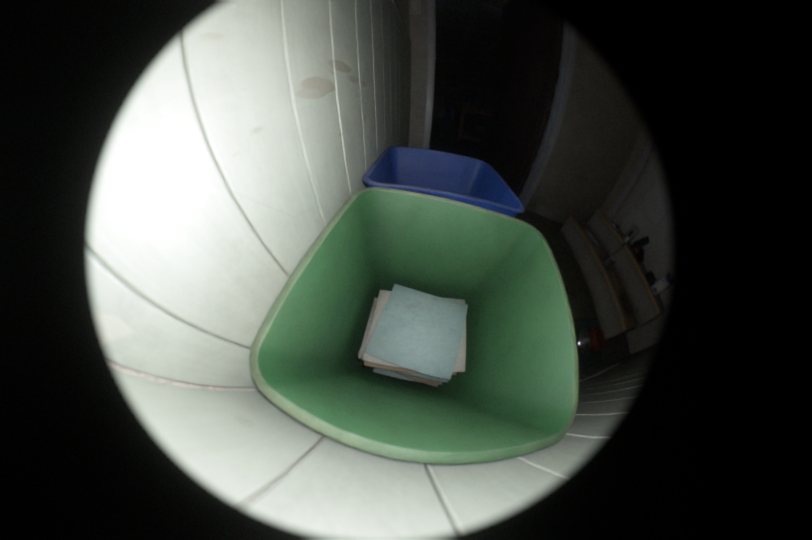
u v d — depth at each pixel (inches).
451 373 8.47
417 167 17.62
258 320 4.05
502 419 3.12
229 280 2.98
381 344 10.59
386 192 9.08
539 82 12.64
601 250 15.18
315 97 4.08
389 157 16.35
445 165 16.45
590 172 15.77
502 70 23.17
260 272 4.13
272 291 4.73
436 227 9.65
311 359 6.48
